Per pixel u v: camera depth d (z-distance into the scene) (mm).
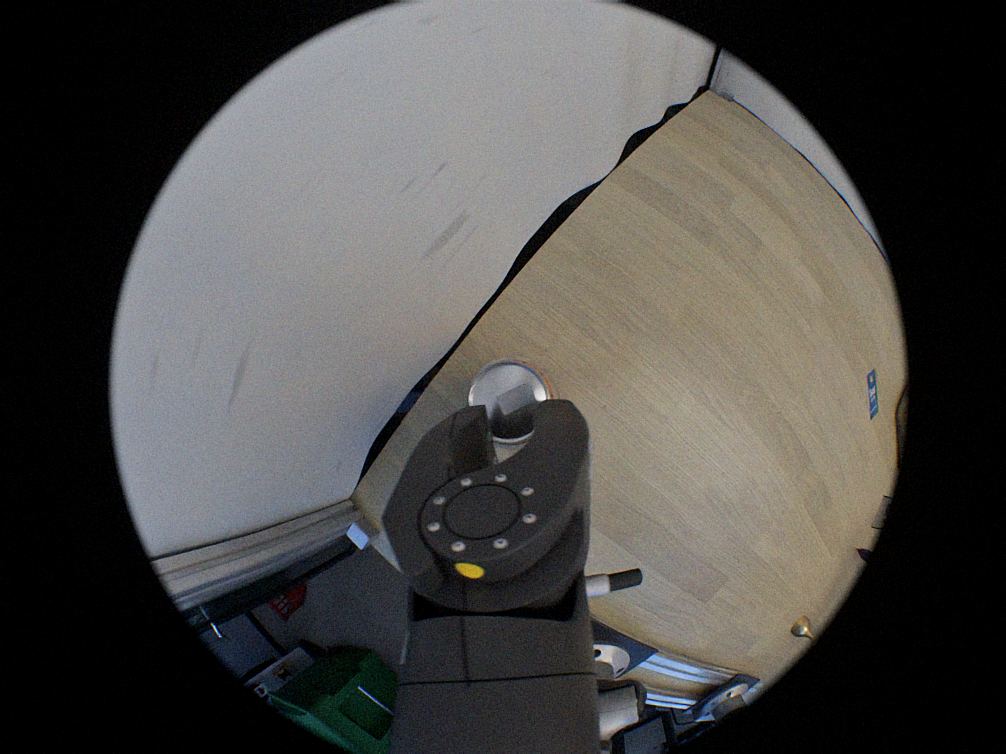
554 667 57
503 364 221
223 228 68
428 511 103
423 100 101
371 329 215
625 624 296
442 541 90
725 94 280
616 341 324
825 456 256
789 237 282
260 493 192
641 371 318
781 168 277
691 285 312
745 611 259
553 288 338
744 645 242
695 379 307
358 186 120
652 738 743
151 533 60
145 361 54
